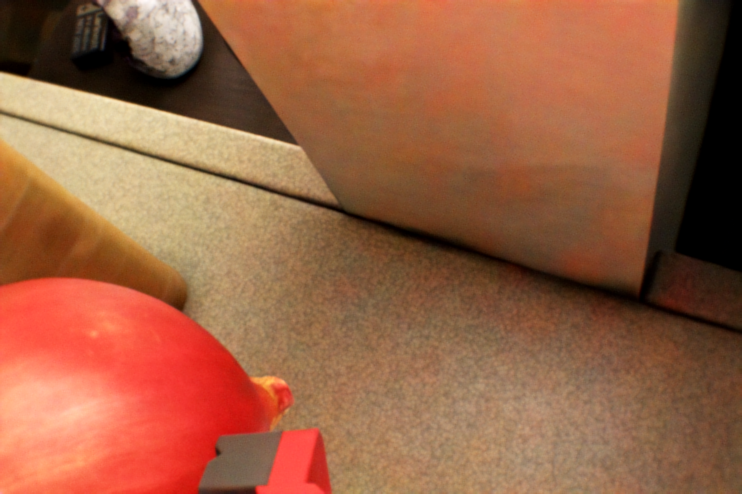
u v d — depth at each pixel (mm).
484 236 279
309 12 181
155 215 332
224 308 310
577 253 259
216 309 311
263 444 116
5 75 385
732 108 1248
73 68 535
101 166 348
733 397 254
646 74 151
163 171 338
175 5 449
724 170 1218
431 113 206
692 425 255
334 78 209
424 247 299
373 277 300
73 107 364
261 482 106
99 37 515
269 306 306
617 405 264
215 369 134
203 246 322
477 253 296
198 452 120
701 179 1136
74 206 241
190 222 327
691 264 273
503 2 149
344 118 231
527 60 165
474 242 289
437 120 209
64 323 120
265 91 234
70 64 537
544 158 205
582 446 262
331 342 296
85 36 519
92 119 358
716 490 246
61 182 351
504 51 165
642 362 266
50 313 121
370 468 277
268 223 318
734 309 264
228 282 314
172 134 344
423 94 198
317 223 313
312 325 300
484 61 172
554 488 260
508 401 273
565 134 188
